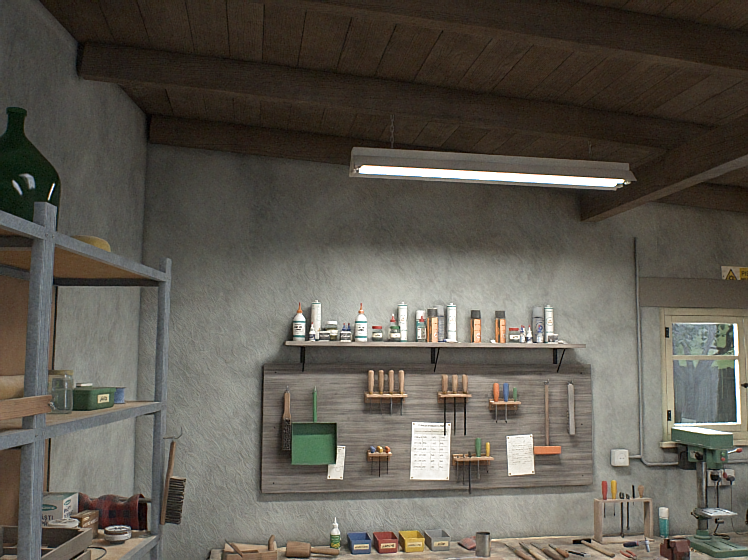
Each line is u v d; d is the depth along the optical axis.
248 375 3.694
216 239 3.738
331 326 3.792
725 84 2.799
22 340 2.367
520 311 3.976
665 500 4.007
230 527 3.602
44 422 1.640
